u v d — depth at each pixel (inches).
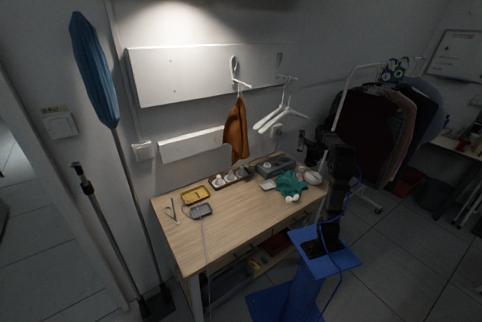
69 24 24.19
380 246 74.89
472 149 74.58
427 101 55.95
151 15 30.73
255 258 60.86
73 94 29.96
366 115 54.28
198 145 44.19
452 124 88.99
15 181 98.11
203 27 35.50
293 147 67.85
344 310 58.02
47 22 25.34
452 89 86.14
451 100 87.26
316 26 49.35
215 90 40.13
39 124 29.41
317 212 54.86
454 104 86.85
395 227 82.02
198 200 44.89
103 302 58.04
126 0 28.41
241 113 42.27
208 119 44.67
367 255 71.87
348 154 32.08
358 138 57.71
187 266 33.60
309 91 59.11
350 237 77.67
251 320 55.52
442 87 88.45
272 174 52.14
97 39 25.78
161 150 39.91
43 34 25.62
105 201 40.32
